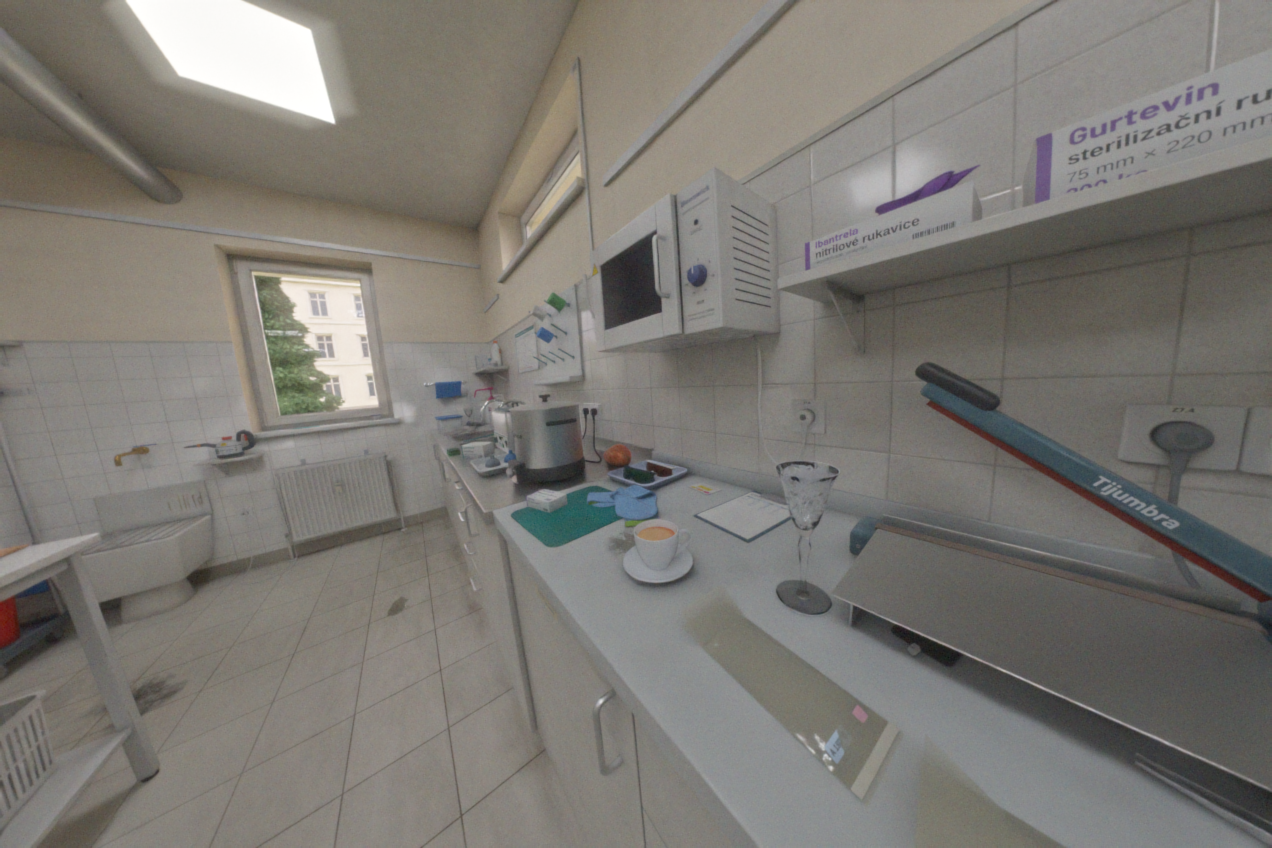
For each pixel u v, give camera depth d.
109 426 1.716
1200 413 0.328
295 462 2.264
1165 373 0.348
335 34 1.216
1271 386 0.297
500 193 2.273
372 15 1.166
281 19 1.118
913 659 0.315
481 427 2.740
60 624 1.458
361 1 1.117
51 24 1.044
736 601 0.429
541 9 1.209
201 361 1.938
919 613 0.310
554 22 1.261
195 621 1.601
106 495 1.710
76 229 1.600
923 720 0.257
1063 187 0.298
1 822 0.628
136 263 1.742
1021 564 0.366
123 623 1.593
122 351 1.732
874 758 0.233
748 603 0.423
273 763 0.931
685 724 0.274
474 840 0.751
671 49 0.869
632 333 0.787
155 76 1.275
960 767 0.222
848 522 0.622
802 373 0.715
